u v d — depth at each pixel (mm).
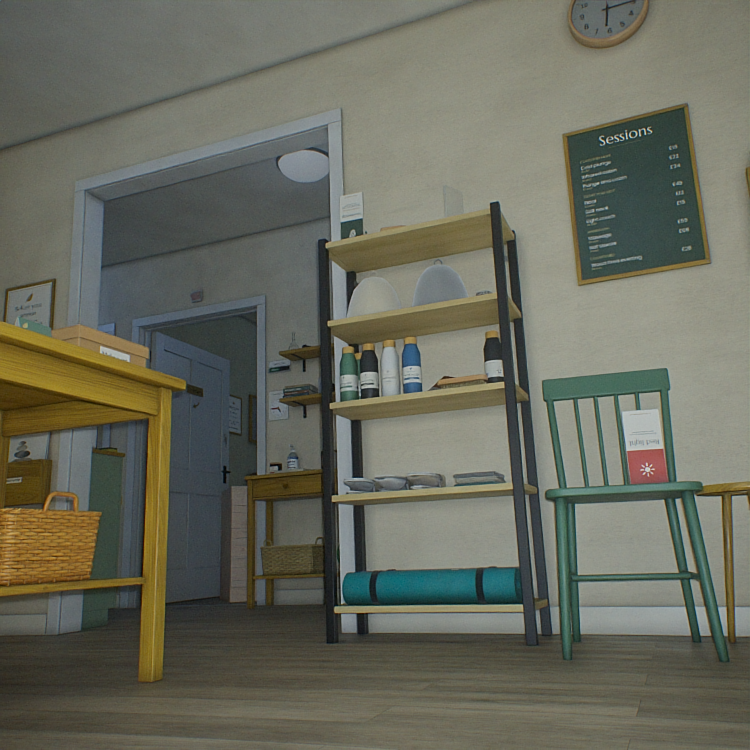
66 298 3760
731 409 2481
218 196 4783
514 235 2854
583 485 2610
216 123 3614
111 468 3902
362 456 2938
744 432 2452
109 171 3826
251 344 7266
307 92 3439
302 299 5081
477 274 2928
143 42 3363
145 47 3395
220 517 6175
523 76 3029
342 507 2931
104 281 5816
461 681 1691
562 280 2791
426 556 2774
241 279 5314
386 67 3297
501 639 2444
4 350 1594
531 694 1514
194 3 3142
